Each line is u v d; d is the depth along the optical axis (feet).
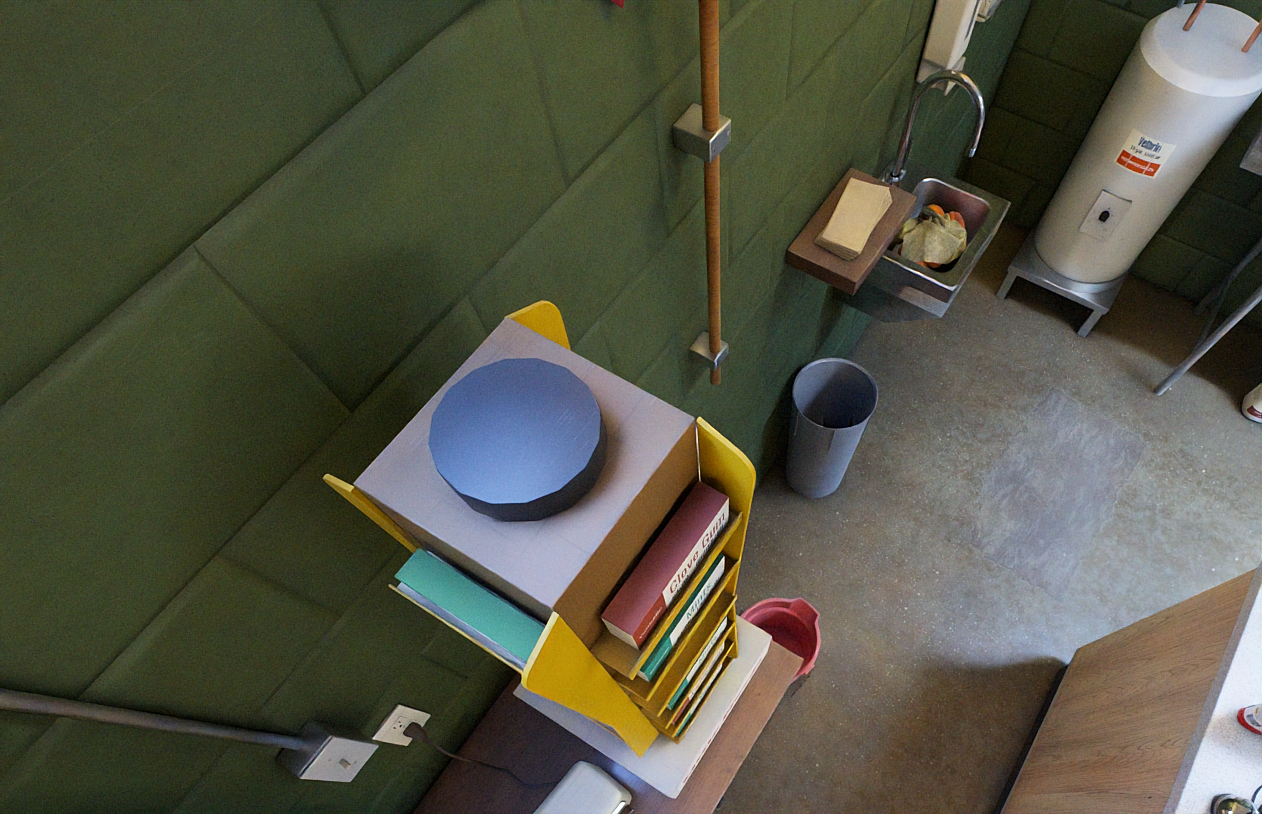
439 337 2.268
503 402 1.542
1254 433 8.386
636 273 3.151
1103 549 7.839
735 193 3.603
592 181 2.534
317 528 2.236
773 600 6.696
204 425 1.712
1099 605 7.605
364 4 1.526
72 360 1.398
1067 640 7.464
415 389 2.296
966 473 8.168
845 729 7.117
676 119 2.795
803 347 6.547
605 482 1.585
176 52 1.282
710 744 4.267
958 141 7.823
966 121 7.638
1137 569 7.757
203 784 2.405
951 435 8.348
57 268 1.295
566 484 1.474
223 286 1.578
